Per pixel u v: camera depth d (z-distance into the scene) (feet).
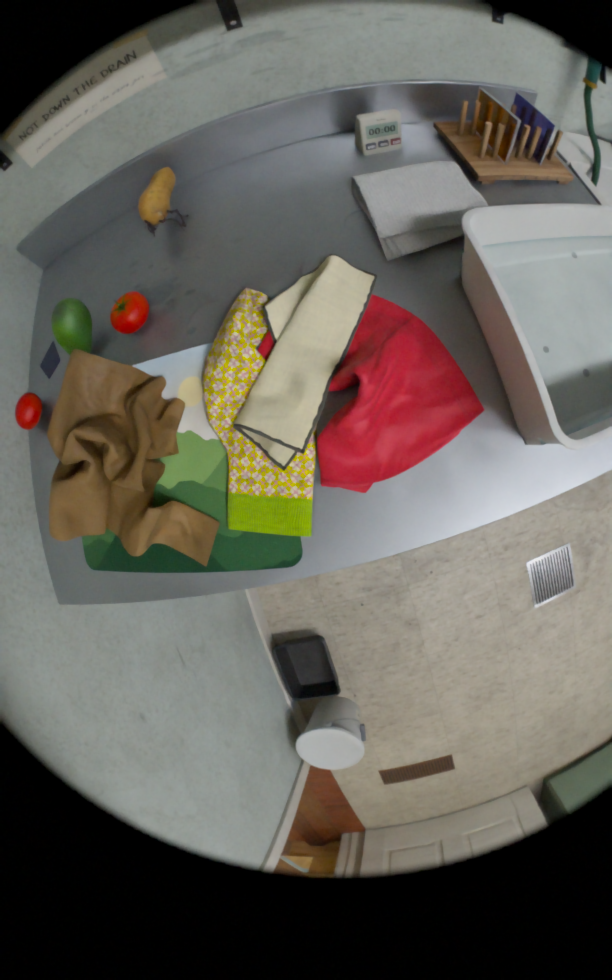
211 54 0.819
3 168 0.712
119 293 1.484
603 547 3.711
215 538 1.245
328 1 0.598
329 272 1.271
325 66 1.078
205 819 1.095
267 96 1.210
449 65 1.089
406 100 1.342
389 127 1.332
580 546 3.760
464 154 1.369
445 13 0.654
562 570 3.733
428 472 1.227
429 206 1.326
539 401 0.926
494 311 1.056
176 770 1.318
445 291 1.326
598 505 3.814
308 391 1.223
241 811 1.486
